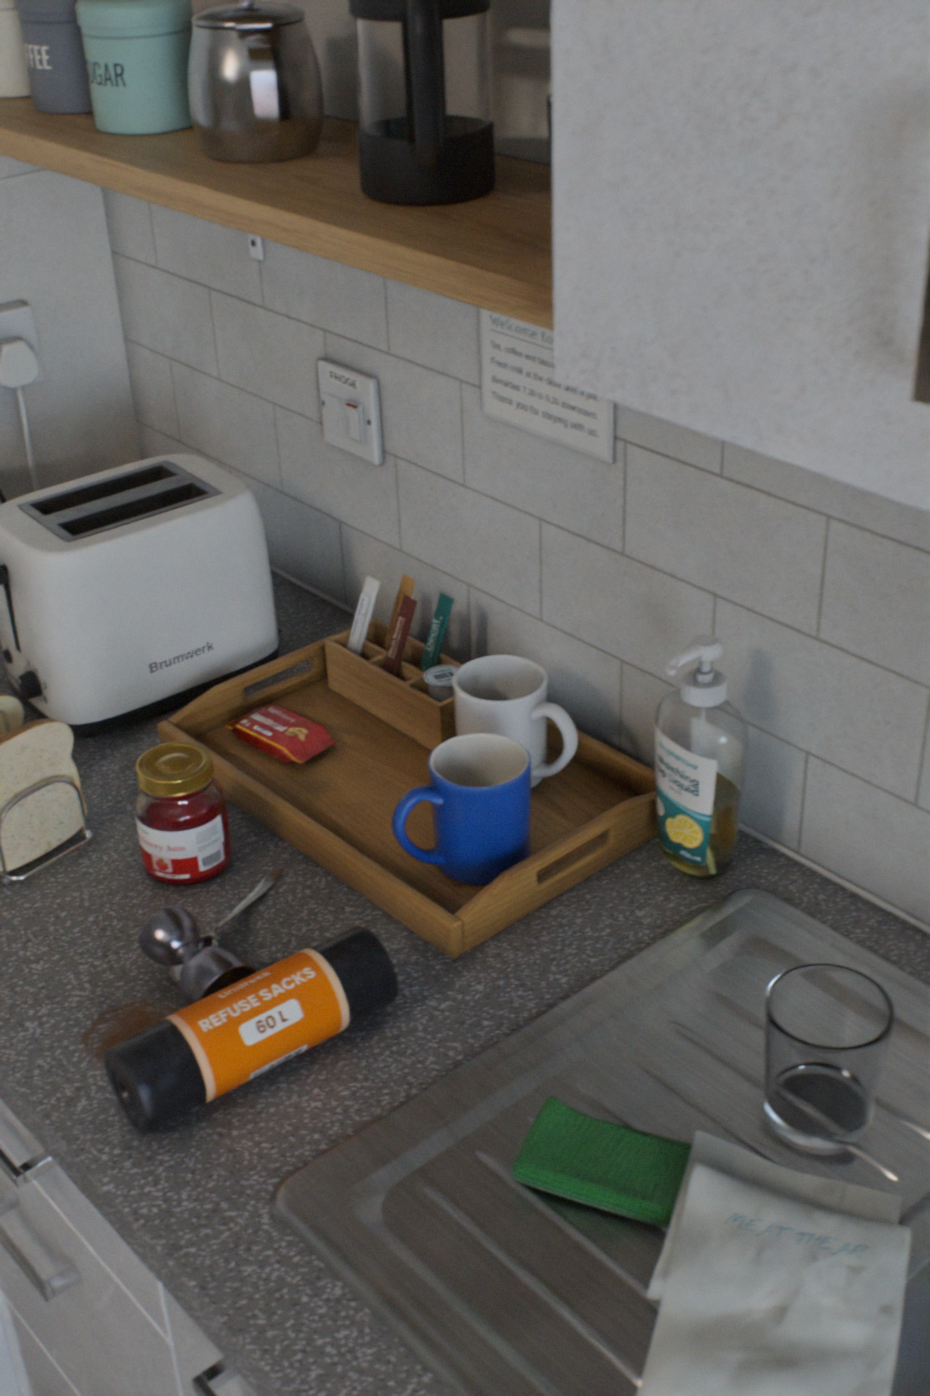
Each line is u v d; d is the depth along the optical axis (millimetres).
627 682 1385
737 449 1189
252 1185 1025
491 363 1363
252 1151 1049
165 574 1457
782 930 1218
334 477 1622
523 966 1196
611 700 1411
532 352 1318
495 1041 1129
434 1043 1130
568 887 1271
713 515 1233
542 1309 942
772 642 1234
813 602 1187
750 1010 1153
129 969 1209
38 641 1441
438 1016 1153
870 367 710
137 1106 1041
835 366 724
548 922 1239
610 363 834
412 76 1044
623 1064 1111
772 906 1241
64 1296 1330
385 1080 1100
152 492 1500
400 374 1473
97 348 1840
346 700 1516
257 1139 1058
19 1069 1122
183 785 1249
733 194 733
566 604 1410
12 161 1692
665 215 768
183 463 1559
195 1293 958
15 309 1722
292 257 1537
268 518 1753
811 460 755
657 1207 981
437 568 1541
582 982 1179
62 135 1387
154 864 1285
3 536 1442
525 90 1232
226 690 1474
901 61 644
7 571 1444
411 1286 951
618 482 1301
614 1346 919
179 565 1463
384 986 1127
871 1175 1019
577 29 768
